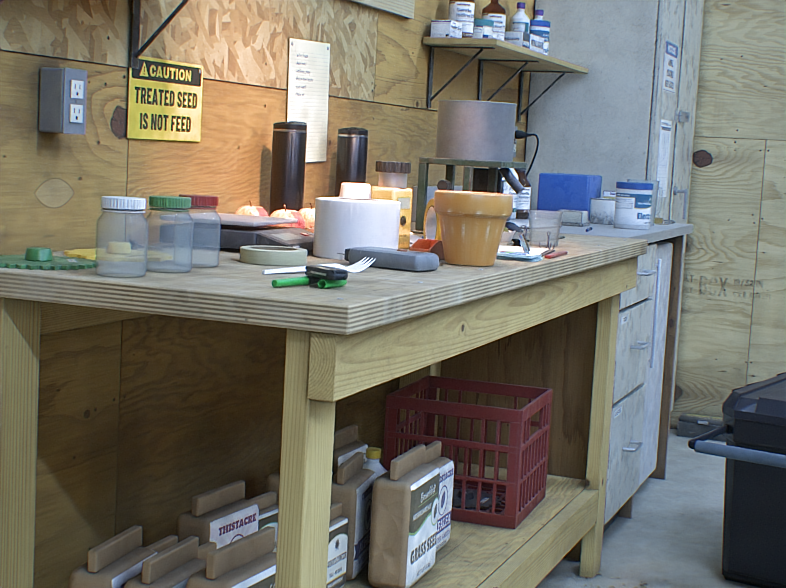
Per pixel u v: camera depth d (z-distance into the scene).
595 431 3.457
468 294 2.109
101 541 2.428
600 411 3.448
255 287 1.821
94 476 2.392
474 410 3.066
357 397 3.514
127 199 1.845
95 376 2.367
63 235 2.241
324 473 1.787
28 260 1.968
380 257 2.212
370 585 2.611
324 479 1.789
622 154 4.637
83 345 2.324
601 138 4.660
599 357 3.438
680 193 5.199
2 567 1.942
